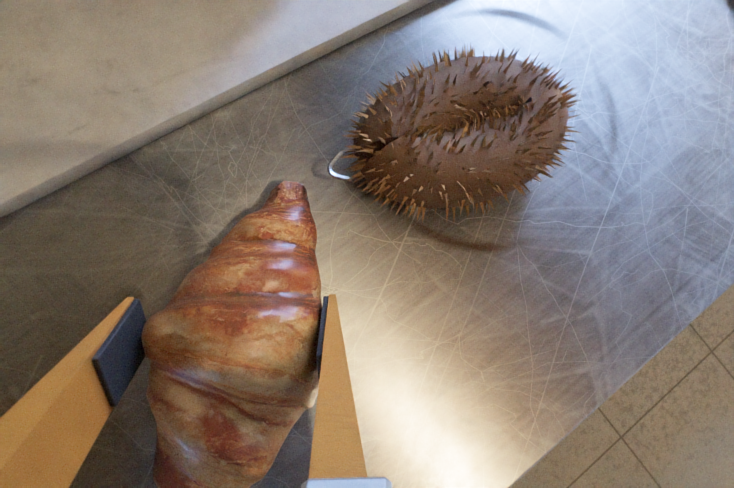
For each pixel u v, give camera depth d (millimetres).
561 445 993
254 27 205
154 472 161
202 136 204
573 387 204
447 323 202
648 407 1032
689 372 1059
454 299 205
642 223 223
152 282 190
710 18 251
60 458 127
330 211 205
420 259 206
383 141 173
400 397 194
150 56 197
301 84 215
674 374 1054
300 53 206
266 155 206
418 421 193
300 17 209
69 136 186
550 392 202
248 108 209
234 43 203
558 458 987
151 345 157
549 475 978
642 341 212
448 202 184
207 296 159
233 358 149
